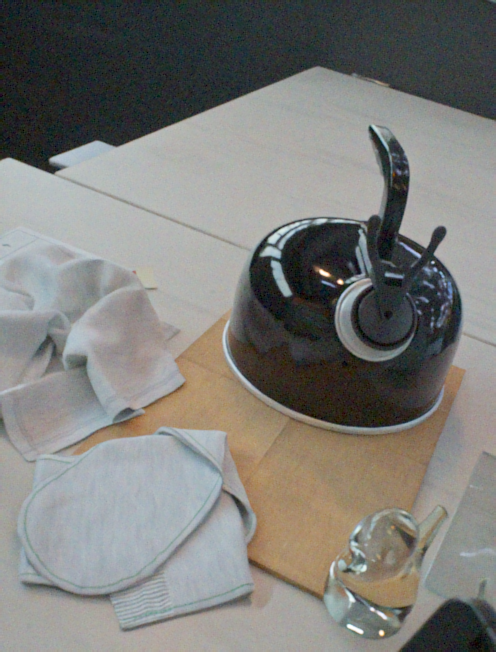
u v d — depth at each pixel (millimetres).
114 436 504
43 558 407
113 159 921
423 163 1146
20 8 1805
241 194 907
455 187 1081
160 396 544
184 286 697
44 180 832
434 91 1490
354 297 506
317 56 1557
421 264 494
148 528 437
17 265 632
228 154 1014
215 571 423
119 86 1783
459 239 921
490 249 913
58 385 518
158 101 1757
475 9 1397
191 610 406
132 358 569
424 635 270
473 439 586
